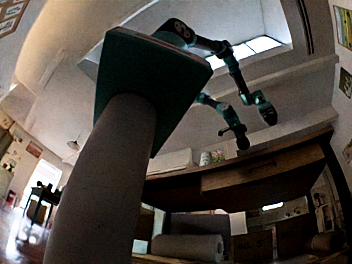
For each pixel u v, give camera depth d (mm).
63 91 2731
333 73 1696
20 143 3788
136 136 345
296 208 3172
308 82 2011
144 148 353
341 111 1841
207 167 691
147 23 2136
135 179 294
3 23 660
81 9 1531
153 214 1338
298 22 1329
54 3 1359
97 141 303
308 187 611
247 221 3988
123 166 284
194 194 958
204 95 994
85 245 165
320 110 2337
